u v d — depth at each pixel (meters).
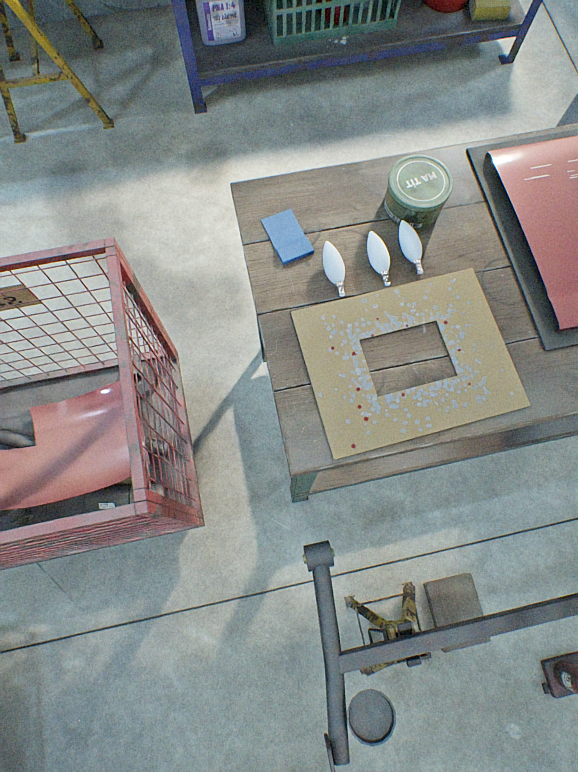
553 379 0.885
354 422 0.855
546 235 0.940
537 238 0.938
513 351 0.901
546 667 1.489
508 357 0.893
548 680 1.486
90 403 1.587
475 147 1.031
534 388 0.880
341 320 0.912
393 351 0.899
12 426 1.592
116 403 1.577
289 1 2.097
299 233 0.968
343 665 1.226
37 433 1.520
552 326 0.910
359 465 1.519
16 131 2.050
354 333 0.905
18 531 0.878
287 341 0.904
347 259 0.956
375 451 0.845
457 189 1.006
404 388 0.879
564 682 1.426
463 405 0.866
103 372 1.649
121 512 0.889
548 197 0.967
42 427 1.538
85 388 1.632
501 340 0.903
